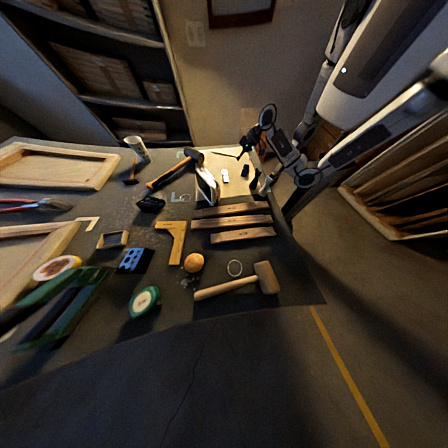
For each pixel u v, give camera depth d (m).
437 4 0.348
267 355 0.975
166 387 0.926
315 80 1.600
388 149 1.378
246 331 1.031
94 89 1.388
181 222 0.519
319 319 1.080
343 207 1.666
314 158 2.122
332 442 0.866
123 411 0.908
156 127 1.603
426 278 1.269
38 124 1.737
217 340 1.008
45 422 0.931
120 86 1.367
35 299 0.309
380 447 0.878
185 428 0.868
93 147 0.803
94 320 0.377
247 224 0.518
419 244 1.420
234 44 1.313
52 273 0.409
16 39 1.337
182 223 0.516
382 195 1.467
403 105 0.350
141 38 1.108
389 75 0.391
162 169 0.724
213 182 0.522
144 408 0.903
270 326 1.047
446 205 1.525
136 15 1.139
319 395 0.919
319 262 1.305
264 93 1.577
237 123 1.766
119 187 0.644
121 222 0.537
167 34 1.220
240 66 1.401
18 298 0.407
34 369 0.349
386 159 1.439
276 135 0.480
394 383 0.972
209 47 1.306
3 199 0.569
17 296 0.406
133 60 1.332
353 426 0.891
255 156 0.788
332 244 1.406
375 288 1.209
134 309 0.354
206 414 0.881
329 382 0.943
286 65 1.461
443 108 0.342
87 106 1.381
